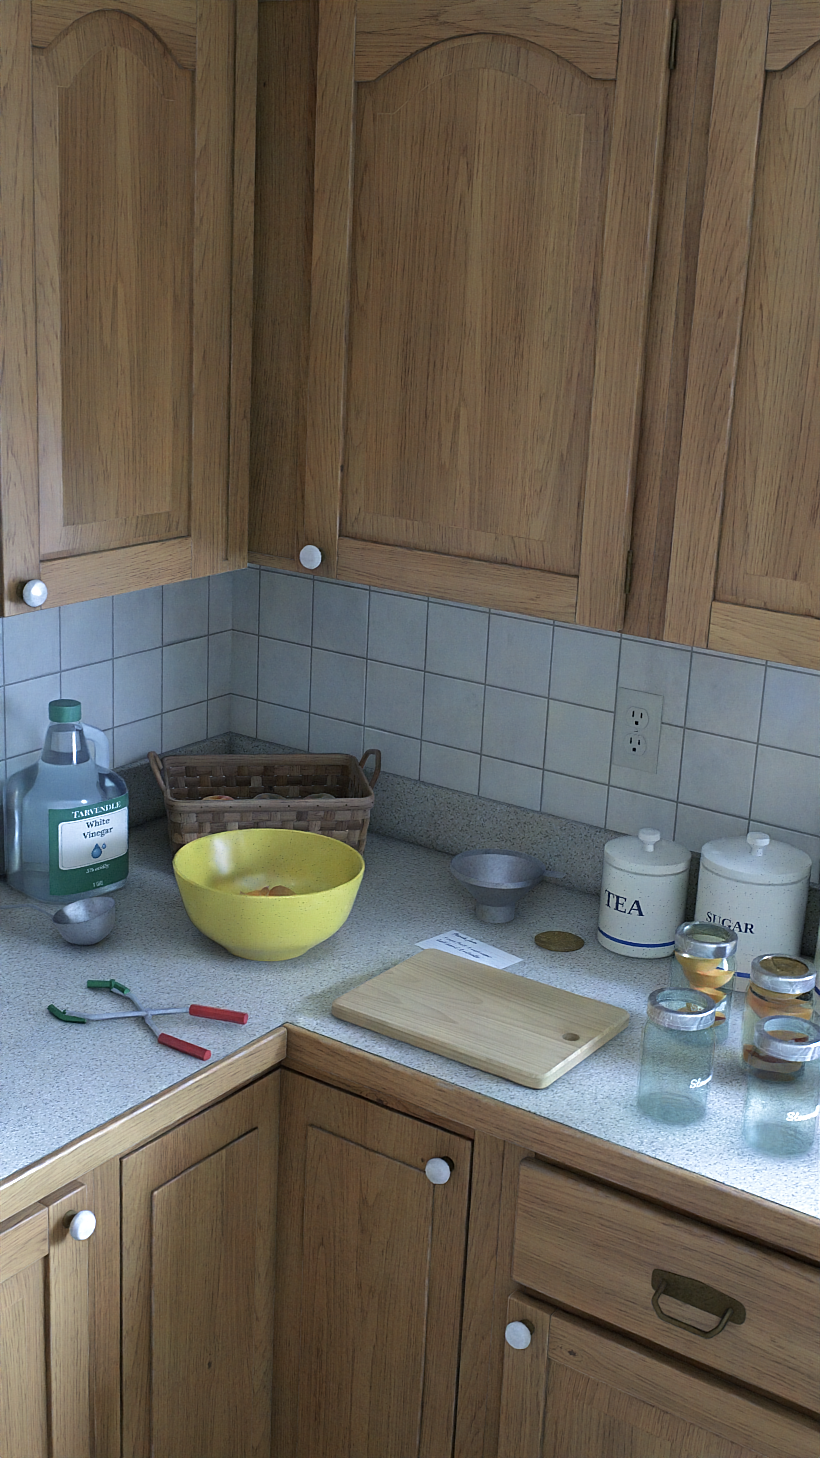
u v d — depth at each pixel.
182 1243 1.988
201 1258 2.026
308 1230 2.119
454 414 2.058
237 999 2.081
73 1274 1.809
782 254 1.786
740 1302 1.757
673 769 2.360
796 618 1.862
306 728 2.724
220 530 2.228
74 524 1.980
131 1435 1.990
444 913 2.372
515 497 2.034
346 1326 2.117
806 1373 1.729
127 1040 1.964
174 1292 1.995
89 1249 1.856
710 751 2.322
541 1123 1.829
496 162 1.955
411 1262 2.031
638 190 1.862
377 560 2.169
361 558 2.183
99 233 1.921
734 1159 1.772
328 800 2.447
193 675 2.715
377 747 2.650
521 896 2.337
